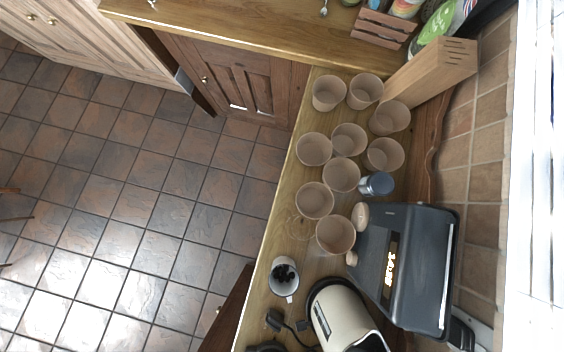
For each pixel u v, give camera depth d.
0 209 1.383
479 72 0.483
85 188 1.414
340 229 0.564
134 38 1.030
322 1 0.686
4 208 1.385
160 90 1.571
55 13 1.007
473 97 0.480
